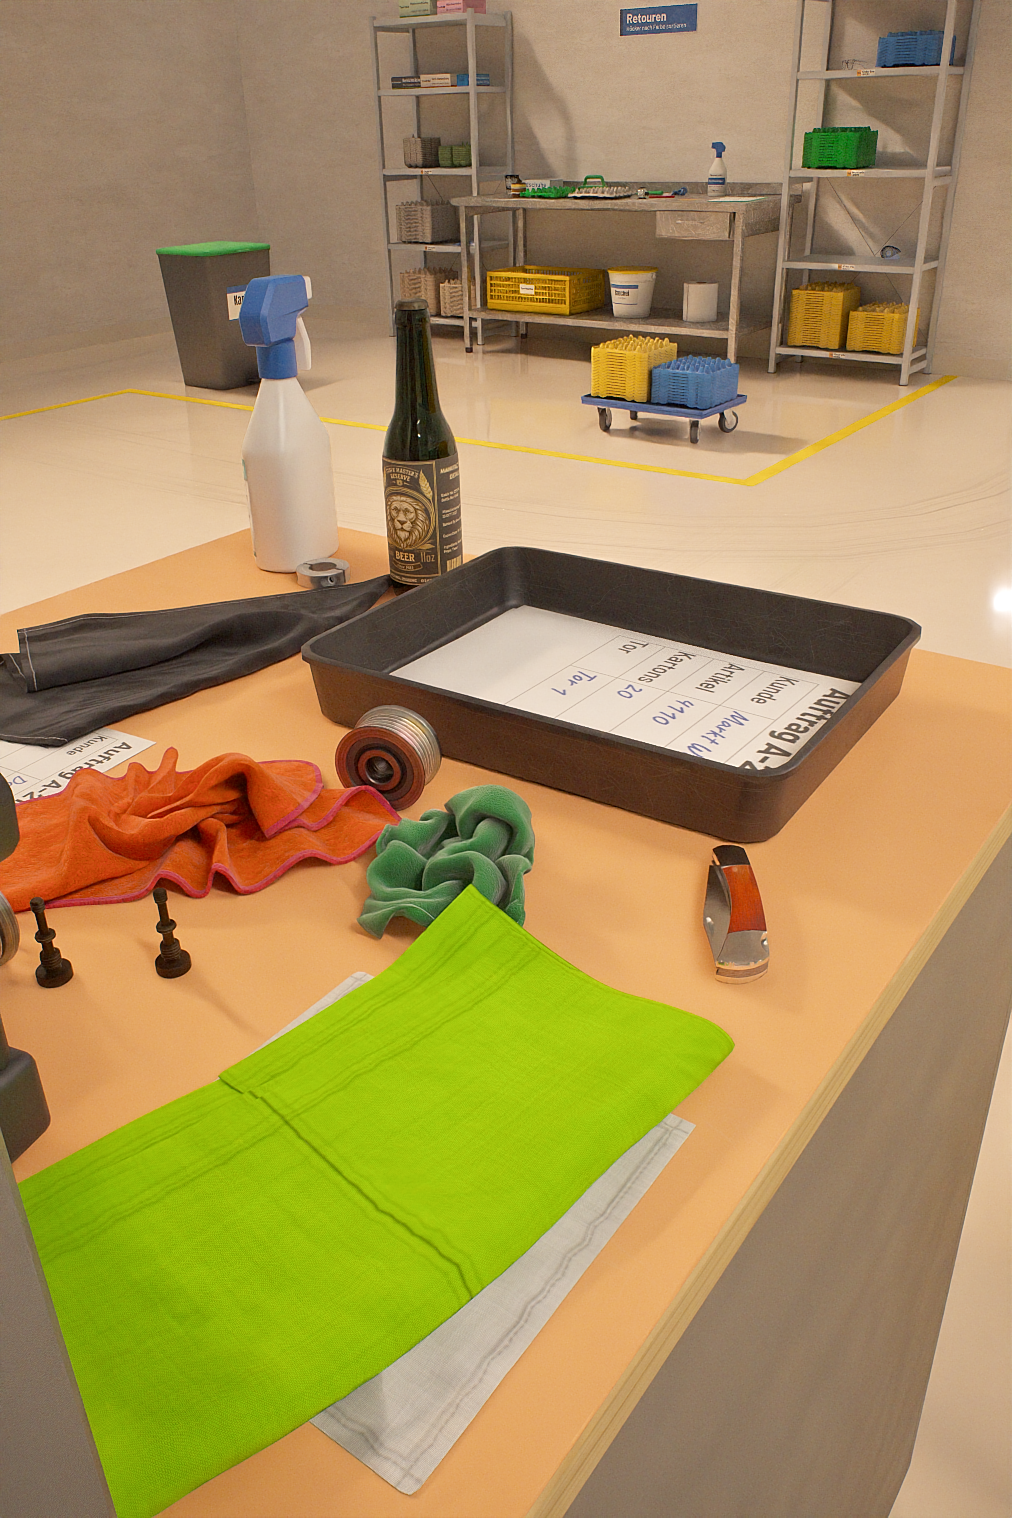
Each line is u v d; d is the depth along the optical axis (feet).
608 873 2.081
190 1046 1.716
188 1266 1.363
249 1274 1.353
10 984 1.850
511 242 25.555
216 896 2.048
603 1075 1.572
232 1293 1.332
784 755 2.396
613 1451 1.347
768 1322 1.802
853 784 2.334
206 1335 1.285
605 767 2.229
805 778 2.191
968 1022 2.611
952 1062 2.575
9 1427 0.571
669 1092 1.554
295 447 3.349
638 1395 1.314
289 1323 1.288
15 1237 0.543
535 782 2.359
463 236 23.698
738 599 2.848
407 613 2.859
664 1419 1.481
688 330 21.744
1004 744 2.465
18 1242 0.545
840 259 21.238
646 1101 1.533
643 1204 1.449
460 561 3.242
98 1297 1.332
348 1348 1.242
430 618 2.936
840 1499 2.916
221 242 21.970
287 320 3.286
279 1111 1.566
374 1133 1.528
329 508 3.558
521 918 1.881
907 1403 3.534
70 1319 1.307
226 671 2.810
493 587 3.136
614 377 17.782
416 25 24.131
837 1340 2.317
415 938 1.930
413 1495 1.149
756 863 2.098
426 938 1.855
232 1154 1.509
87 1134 1.571
